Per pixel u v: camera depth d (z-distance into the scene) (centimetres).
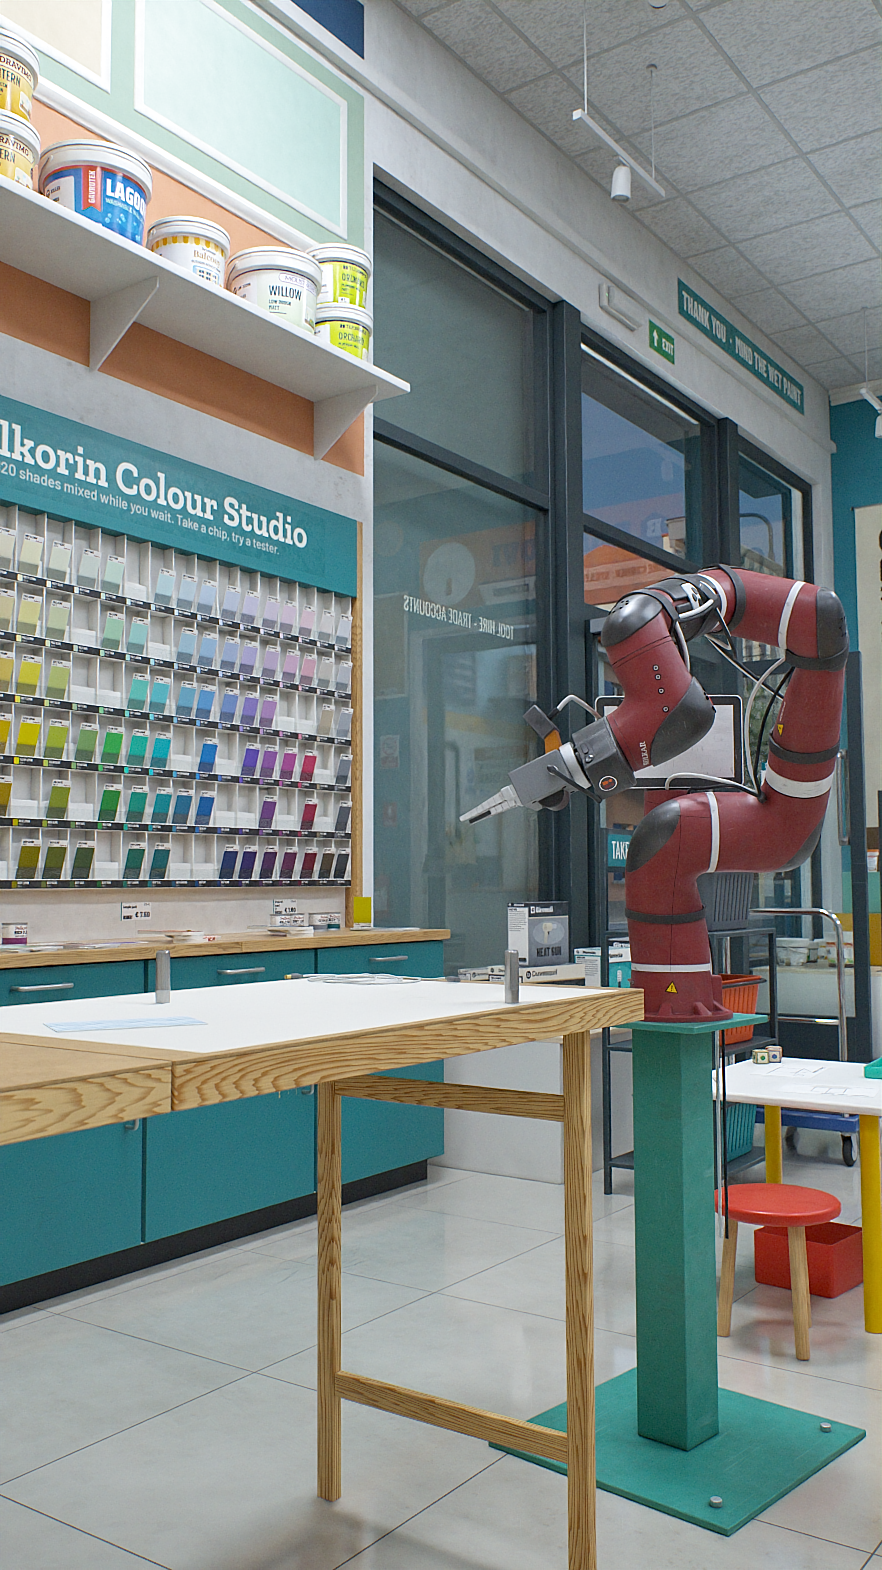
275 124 433.0
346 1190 384.6
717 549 734.8
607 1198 390.1
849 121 570.0
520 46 517.8
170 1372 252.8
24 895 336.2
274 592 415.8
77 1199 297.0
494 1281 309.5
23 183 318.0
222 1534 189.7
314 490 441.0
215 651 391.6
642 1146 222.5
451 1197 392.3
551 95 550.3
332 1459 199.9
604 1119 396.3
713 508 737.6
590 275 611.7
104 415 367.6
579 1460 175.4
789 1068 325.9
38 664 336.3
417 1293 300.8
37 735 336.0
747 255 692.2
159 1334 274.1
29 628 336.7
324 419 439.5
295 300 394.3
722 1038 235.7
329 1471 200.1
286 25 439.9
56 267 344.7
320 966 369.2
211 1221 330.5
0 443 329.8
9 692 331.7
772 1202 266.8
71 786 350.0
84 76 366.5
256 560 405.2
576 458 592.4
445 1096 191.6
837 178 616.4
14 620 332.6
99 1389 244.4
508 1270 318.3
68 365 358.0
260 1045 123.0
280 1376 250.5
